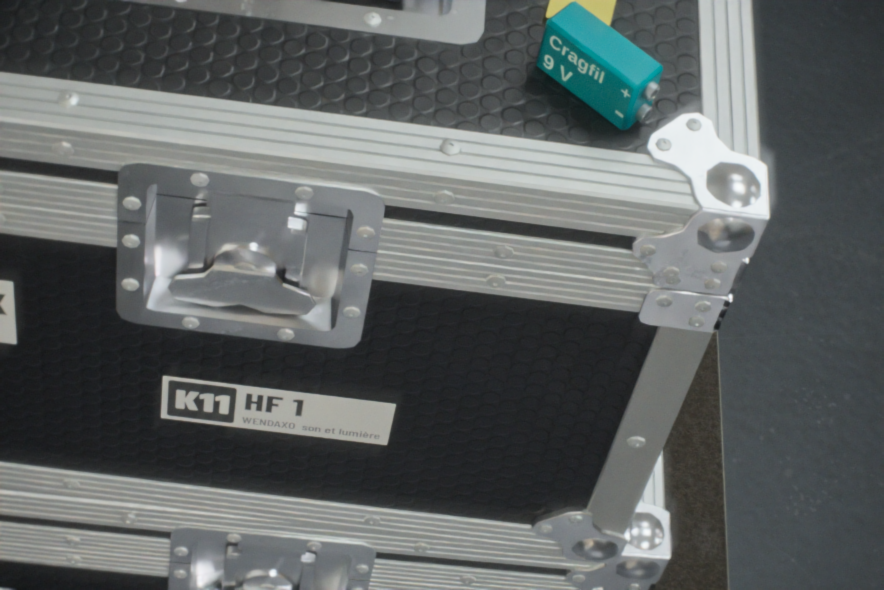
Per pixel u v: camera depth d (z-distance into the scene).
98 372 0.871
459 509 0.949
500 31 0.796
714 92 0.793
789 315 1.805
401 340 0.839
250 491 0.946
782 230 1.863
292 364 0.858
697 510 1.664
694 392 1.734
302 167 0.750
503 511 0.948
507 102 0.775
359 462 0.919
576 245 0.780
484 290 0.806
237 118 0.751
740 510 1.675
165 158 0.750
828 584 1.644
